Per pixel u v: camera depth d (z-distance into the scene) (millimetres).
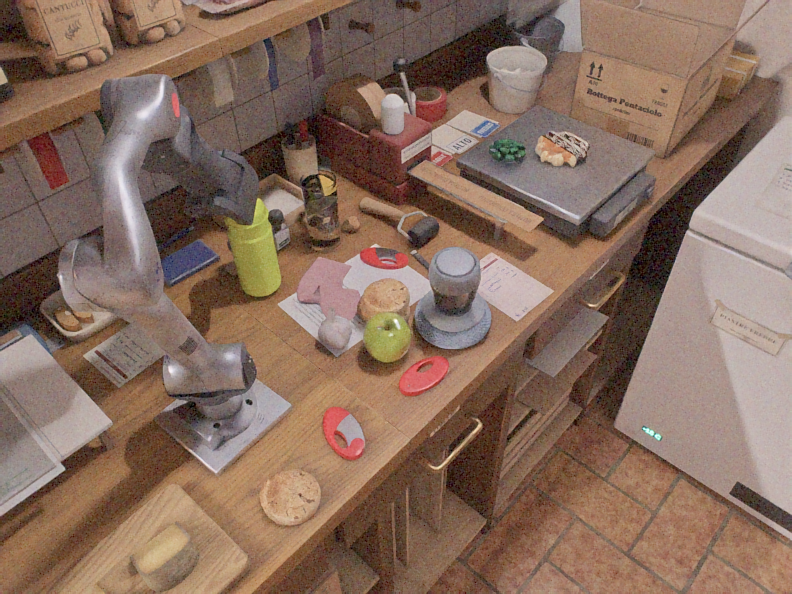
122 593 803
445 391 1032
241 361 905
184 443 959
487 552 1757
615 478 1903
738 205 1412
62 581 815
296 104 1411
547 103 1660
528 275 1213
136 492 919
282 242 1265
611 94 1462
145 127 670
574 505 1847
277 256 1266
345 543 1011
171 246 1293
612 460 1945
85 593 803
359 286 1202
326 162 1462
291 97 1391
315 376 1058
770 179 1476
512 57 1648
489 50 1844
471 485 1674
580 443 1988
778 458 1613
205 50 889
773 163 1520
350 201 1386
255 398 1001
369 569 1303
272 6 969
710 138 1531
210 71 994
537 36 1802
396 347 1030
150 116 681
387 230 1315
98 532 878
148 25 864
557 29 1753
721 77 1576
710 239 1429
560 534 1790
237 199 938
